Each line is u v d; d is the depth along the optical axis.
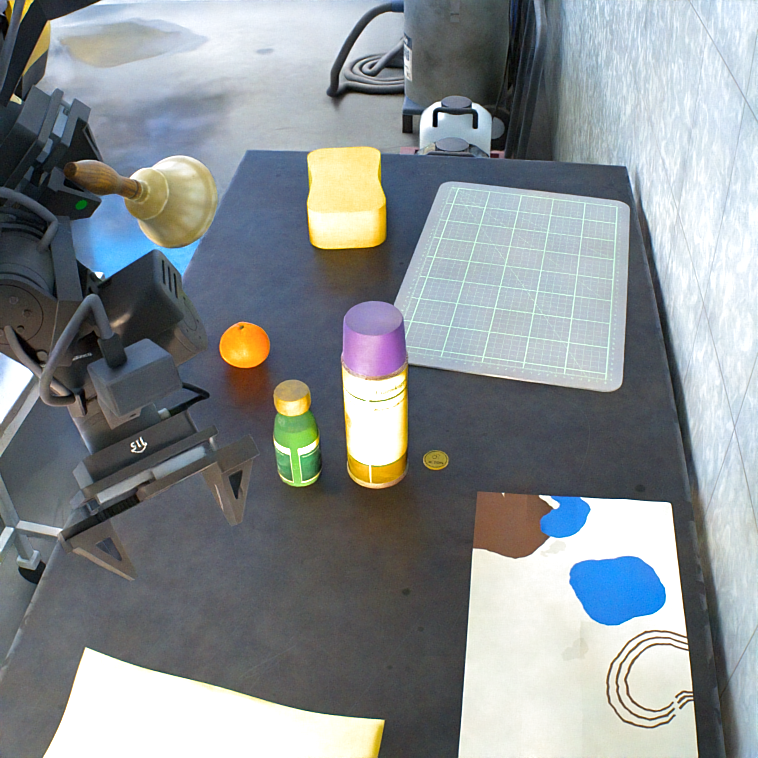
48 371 0.518
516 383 1.071
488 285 1.224
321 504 0.933
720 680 0.778
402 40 4.261
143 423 0.619
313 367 1.106
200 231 0.782
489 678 0.761
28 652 0.788
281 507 0.931
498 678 0.760
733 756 0.704
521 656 0.777
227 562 0.875
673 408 1.025
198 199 0.772
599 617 0.803
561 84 3.046
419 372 1.093
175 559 0.878
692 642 0.775
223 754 0.708
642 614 0.802
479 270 1.253
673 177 1.176
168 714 0.739
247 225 1.371
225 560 0.877
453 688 0.755
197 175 0.778
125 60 4.339
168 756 0.706
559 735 0.710
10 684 0.759
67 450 2.223
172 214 0.757
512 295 1.205
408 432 1.013
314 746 0.714
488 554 0.872
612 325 1.147
